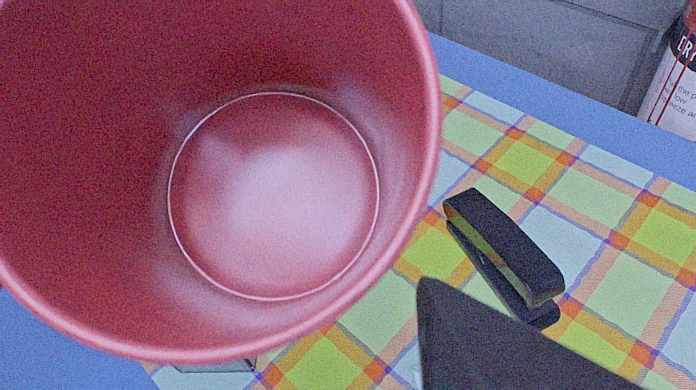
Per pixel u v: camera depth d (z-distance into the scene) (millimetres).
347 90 147
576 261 496
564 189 554
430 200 566
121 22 106
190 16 118
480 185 571
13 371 492
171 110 152
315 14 114
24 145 92
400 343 464
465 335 75
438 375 78
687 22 579
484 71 700
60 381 480
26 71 90
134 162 142
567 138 601
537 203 546
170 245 159
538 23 876
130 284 107
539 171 574
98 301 87
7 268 74
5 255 75
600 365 72
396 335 470
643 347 436
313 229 169
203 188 169
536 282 416
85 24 98
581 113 627
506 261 433
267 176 171
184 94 151
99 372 481
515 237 449
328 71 144
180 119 161
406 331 471
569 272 490
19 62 88
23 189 89
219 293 155
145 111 138
